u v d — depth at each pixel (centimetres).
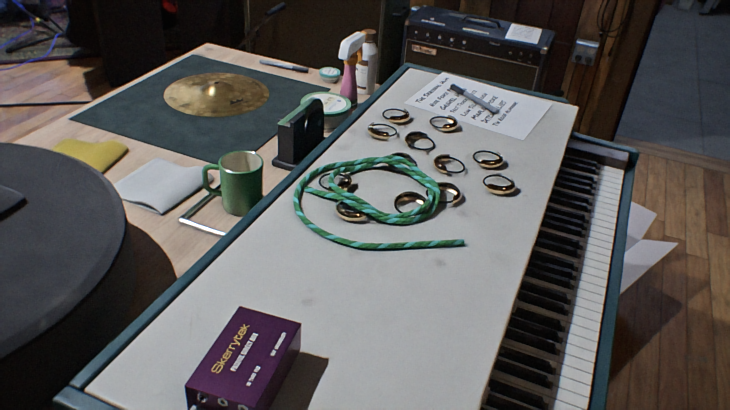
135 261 102.2
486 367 77.9
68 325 76.3
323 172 112.9
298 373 75.0
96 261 82.6
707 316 216.8
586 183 135.0
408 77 151.4
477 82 151.1
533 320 100.1
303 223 99.8
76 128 136.4
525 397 86.5
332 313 83.7
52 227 87.6
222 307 83.1
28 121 294.1
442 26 283.1
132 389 71.4
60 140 131.8
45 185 95.8
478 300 87.9
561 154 125.0
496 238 100.2
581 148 145.5
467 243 98.6
